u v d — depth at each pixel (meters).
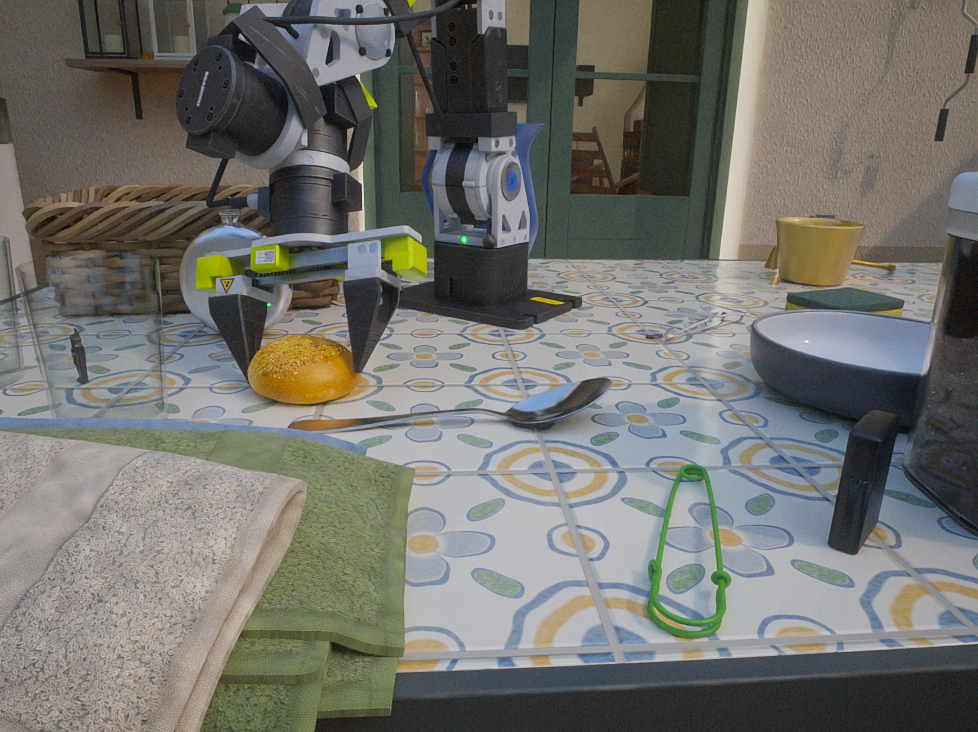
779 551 0.304
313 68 0.448
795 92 2.443
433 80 0.654
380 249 0.464
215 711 0.206
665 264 1.008
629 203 2.723
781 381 0.464
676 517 0.330
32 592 0.209
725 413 0.458
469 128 0.645
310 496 0.285
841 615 0.262
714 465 0.384
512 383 0.506
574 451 0.398
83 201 0.748
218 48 0.425
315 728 0.221
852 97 2.463
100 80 2.255
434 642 0.245
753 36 2.456
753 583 0.281
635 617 0.260
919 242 2.651
